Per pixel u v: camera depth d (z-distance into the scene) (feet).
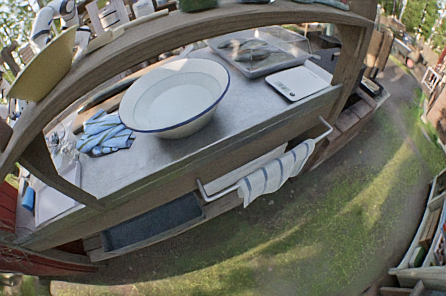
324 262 2.620
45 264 1.172
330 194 3.508
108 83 2.558
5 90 0.937
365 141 4.198
